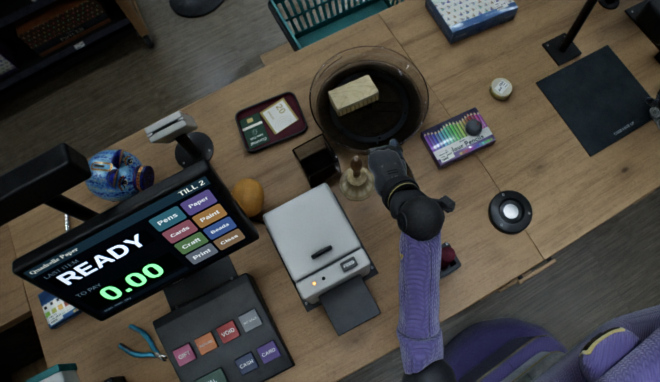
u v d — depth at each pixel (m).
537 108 1.134
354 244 0.913
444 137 1.091
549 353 1.287
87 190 1.129
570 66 1.164
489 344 1.650
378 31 1.230
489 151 1.104
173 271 0.870
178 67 2.321
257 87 1.194
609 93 1.134
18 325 1.075
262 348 0.949
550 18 1.219
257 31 2.363
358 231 1.059
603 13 1.217
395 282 1.018
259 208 1.049
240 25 2.382
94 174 0.990
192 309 0.962
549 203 1.055
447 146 1.083
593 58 1.169
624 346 0.708
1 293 1.054
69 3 1.964
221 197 0.787
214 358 0.948
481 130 1.091
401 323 0.770
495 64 1.180
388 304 1.003
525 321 1.838
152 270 0.839
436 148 1.083
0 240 1.098
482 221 1.050
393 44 1.214
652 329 0.772
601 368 0.702
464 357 1.641
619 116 1.112
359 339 0.983
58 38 2.047
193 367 0.943
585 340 0.972
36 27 1.939
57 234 1.095
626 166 1.072
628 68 1.158
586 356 0.725
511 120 1.127
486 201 1.065
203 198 0.768
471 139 1.086
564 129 1.112
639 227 1.931
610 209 1.041
